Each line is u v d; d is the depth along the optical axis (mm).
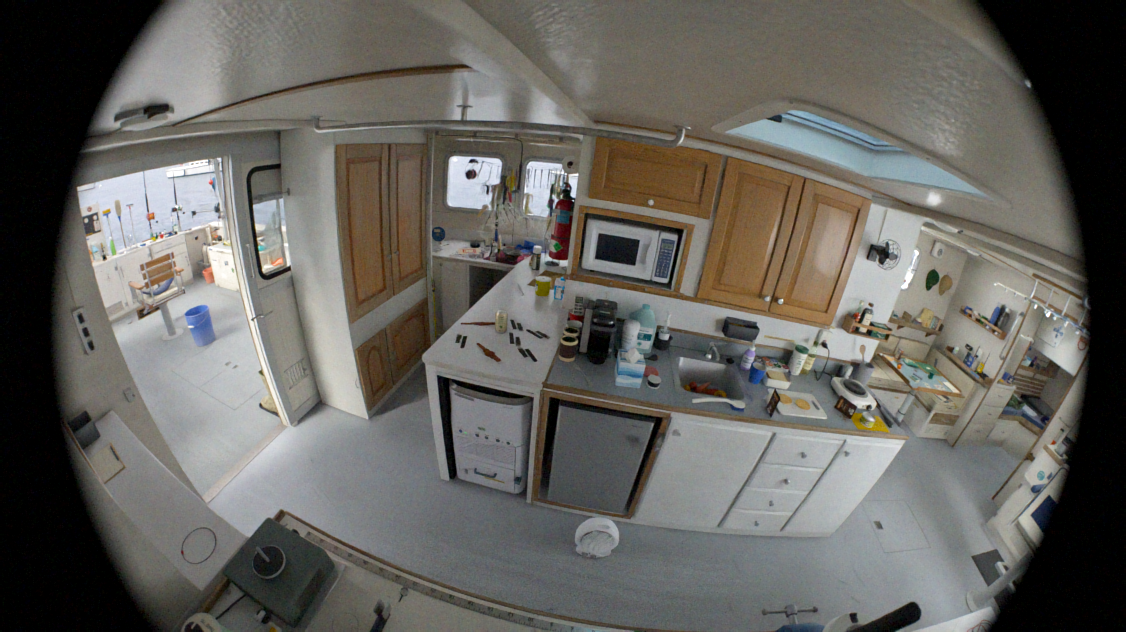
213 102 493
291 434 2055
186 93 360
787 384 1710
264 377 1928
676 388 1650
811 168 1084
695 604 1445
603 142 1376
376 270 2201
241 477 1614
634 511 1864
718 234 1450
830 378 1881
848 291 1721
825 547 1703
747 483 1636
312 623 542
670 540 1813
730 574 1599
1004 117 144
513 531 1786
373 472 1964
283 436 2017
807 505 1645
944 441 2611
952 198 566
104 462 591
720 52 305
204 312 2605
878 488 2121
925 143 325
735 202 1388
